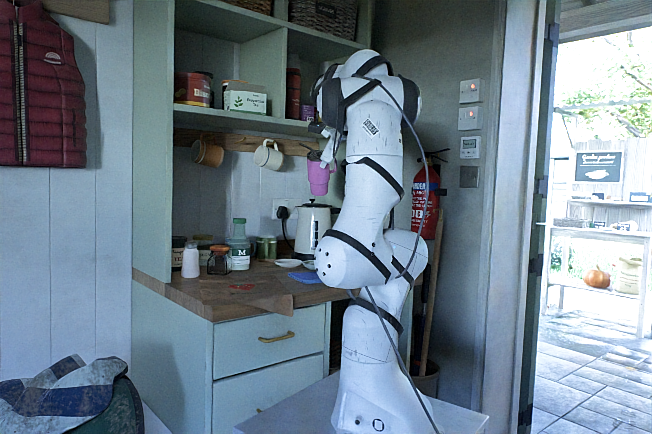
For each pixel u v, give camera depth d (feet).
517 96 5.949
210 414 3.862
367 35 5.885
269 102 5.303
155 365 4.659
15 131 4.127
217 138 5.626
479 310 5.918
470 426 3.048
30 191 4.474
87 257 4.848
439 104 6.402
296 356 4.409
